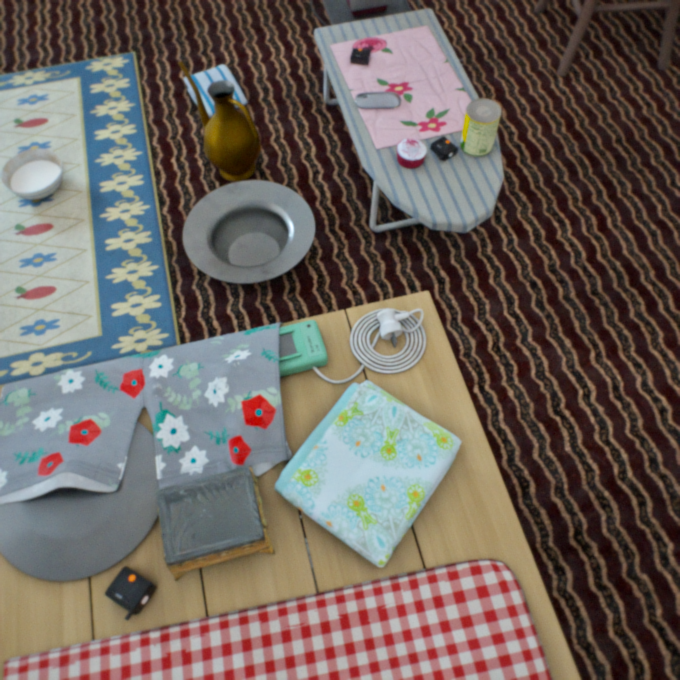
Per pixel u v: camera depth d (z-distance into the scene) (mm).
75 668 818
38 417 989
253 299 1601
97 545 880
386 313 1033
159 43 2097
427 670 798
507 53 2042
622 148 1831
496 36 2084
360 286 1615
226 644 828
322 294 1605
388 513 866
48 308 1598
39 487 899
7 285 1634
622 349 1514
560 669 813
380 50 1716
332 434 923
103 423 967
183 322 1572
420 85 1646
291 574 875
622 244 1664
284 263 1541
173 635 835
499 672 797
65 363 1521
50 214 1747
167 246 1688
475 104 1466
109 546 882
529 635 821
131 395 1005
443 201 1458
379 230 1689
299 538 898
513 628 826
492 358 1508
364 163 1531
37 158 1792
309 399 1002
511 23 2116
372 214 1632
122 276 1642
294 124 1902
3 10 2199
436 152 1519
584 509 1332
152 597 863
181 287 1623
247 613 846
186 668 814
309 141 1867
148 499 914
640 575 1266
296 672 806
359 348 1045
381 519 862
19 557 880
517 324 1552
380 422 939
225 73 1976
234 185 1661
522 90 1957
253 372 949
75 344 1546
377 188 1554
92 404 996
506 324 1553
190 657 821
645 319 1553
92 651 827
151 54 2071
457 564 872
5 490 919
